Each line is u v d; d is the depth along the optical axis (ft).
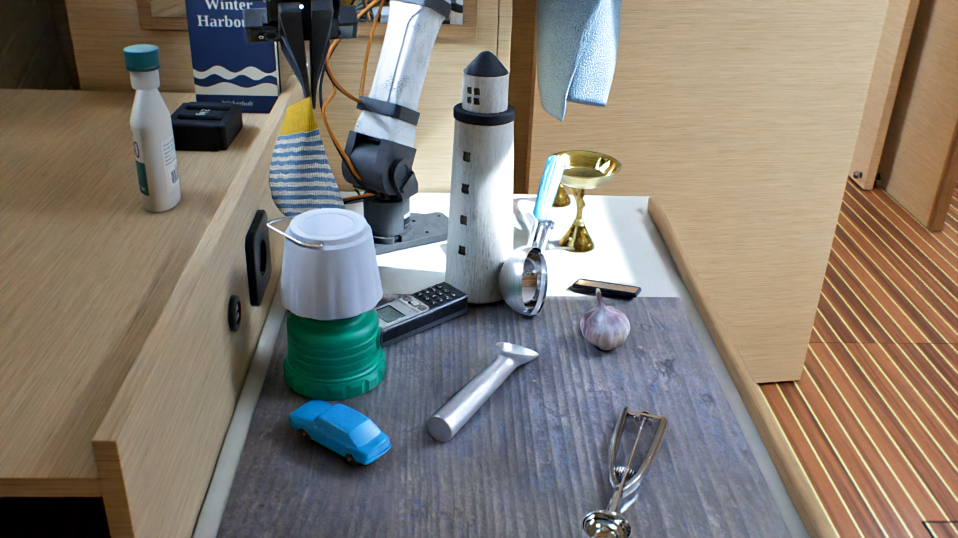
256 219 3.214
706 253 6.971
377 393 3.028
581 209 4.011
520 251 3.445
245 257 3.092
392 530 2.468
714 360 3.292
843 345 8.281
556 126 6.297
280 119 3.739
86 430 2.044
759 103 6.464
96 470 1.927
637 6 6.000
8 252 2.799
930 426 7.231
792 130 6.605
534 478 2.676
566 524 2.511
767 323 7.374
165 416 2.198
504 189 3.418
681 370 3.213
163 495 2.190
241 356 3.049
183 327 2.344
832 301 9.015
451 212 3.495
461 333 3.384
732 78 6.343
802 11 6.199
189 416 2.413
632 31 6.073
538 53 4.791
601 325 3.253
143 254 2.818
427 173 4.568
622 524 2.428
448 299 3.442
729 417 2.976
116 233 2.943
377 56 4.288
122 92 4.285
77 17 4.155
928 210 10.655
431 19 3.758
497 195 3.407
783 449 2.734
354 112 4.409
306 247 2.779
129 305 2.540
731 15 6.132
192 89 4.327
